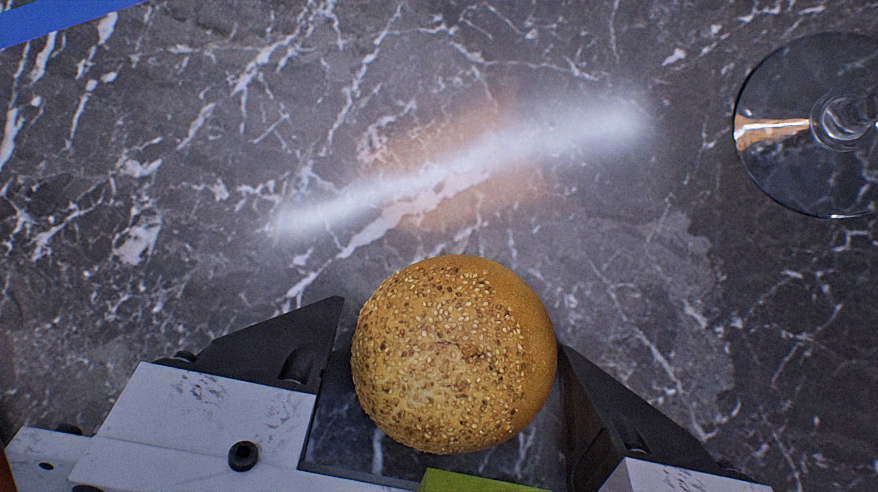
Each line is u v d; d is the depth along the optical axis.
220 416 0.132
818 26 0.220
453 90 0.233
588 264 0.224
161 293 0.241
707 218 0.220
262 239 0.238
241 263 0.238
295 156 0.239
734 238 0.219
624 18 0.228
